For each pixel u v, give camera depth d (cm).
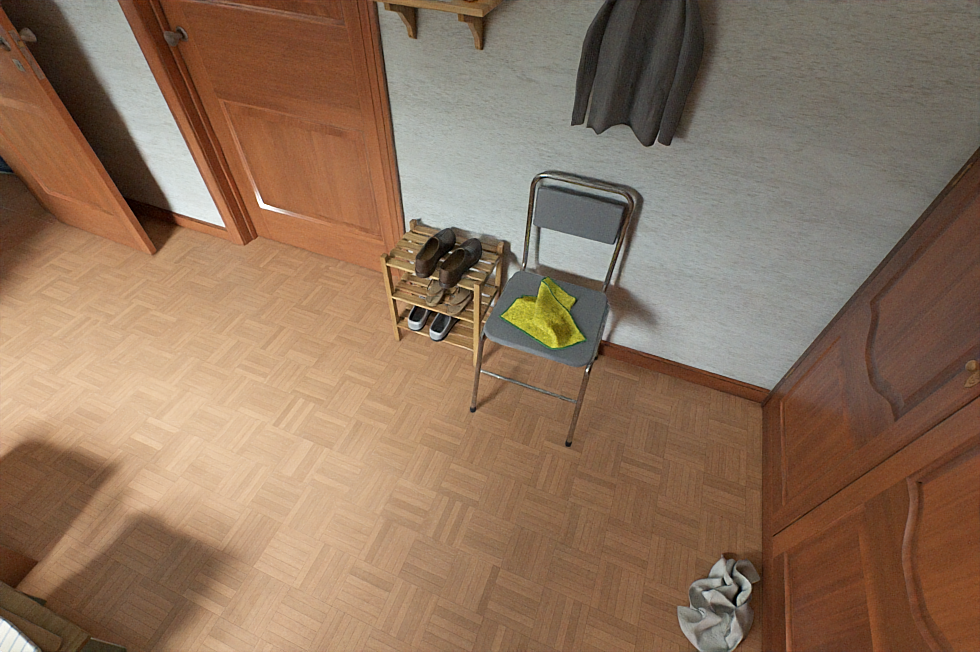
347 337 218.6
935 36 103.8
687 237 159.5
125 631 141.4
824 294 155.5
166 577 151.2
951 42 103.5
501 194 175.2
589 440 186.2
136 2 175.8
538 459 180.5
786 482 158.1
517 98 147.8
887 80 111.9
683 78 118.8
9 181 297.5
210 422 188.2
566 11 126.4
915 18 103.0
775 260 153.6
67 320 222.1
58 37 203.4
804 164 130.9
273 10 167.7
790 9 109.5
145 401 193.9
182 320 223.5
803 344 172.1
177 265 248.9
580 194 163.1
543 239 182.6
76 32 197.5
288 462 177.7
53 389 196.9
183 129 211.9
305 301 233.4
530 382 204.0
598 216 159.0
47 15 196.9
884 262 139.3
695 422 192.5
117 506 165.7
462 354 213.4
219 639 140.5
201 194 244.2
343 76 174.8
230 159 229.7
